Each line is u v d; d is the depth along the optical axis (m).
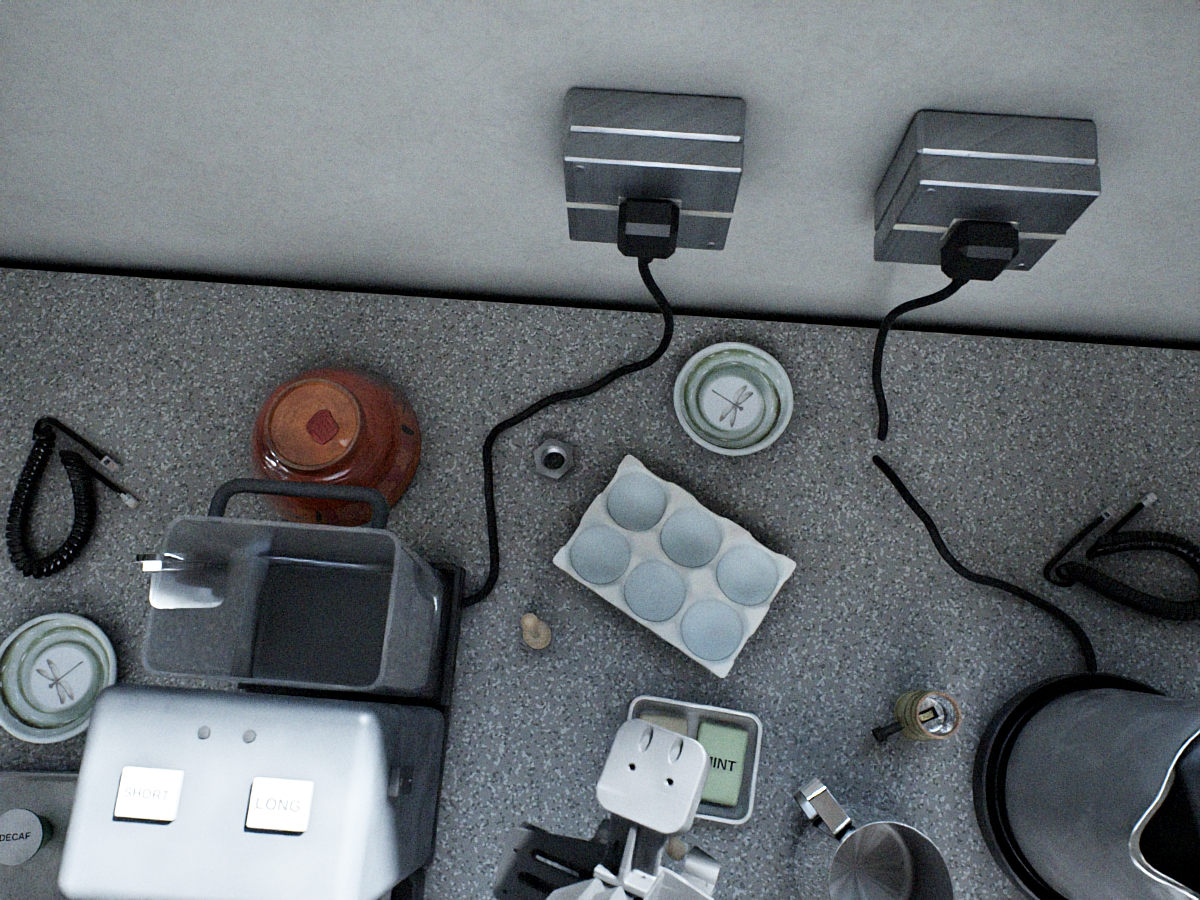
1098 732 0.645
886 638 0.787
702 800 0.753
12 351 0.853
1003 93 0.563
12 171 0.738
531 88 0.592
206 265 0.875
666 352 0.850
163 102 0.636
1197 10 0.490
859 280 0.805
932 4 0.499
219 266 0.875
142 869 0.512
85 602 0.797
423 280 0.870
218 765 0.525
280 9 0.541
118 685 0.542
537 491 0.819
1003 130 0.576
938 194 0.578
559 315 0.860
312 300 0.864
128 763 0.526
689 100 0.582
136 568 0.804
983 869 0.742
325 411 0.768
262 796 0.517
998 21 0.507
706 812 0.747
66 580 0.802
